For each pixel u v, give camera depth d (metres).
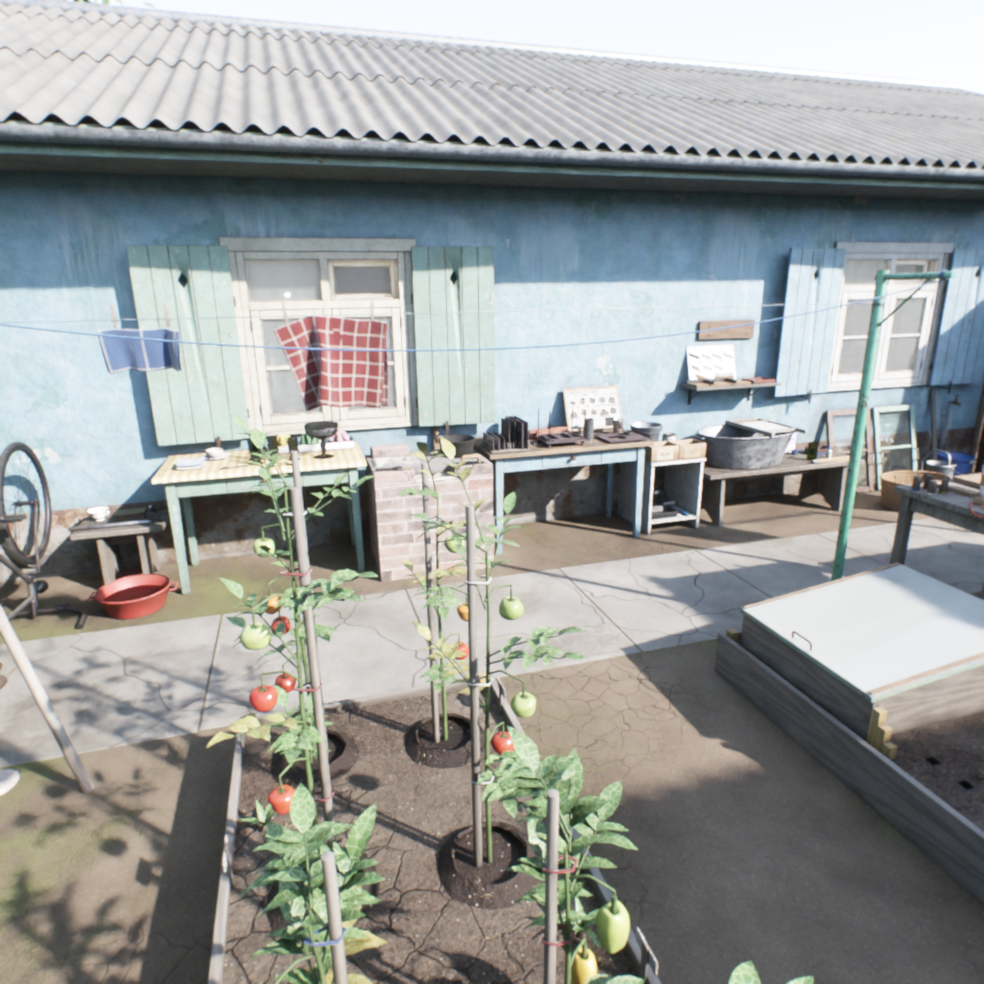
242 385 4.181
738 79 6.962
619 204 4.641
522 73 5.663
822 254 5.098
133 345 2.159
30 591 3.644
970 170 4.511
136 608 3.648
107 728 2.739
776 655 2.759
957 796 2.078
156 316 3.911
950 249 5.515
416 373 4.529
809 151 4.258
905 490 3.257
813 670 2.559
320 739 1.469
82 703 2.912
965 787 2.147
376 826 1.995
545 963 1.266
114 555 4.139
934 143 5.117
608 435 4.685
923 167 4.398
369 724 2.471
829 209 5.122
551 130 4.059
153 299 3.882
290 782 2.169
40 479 3.947
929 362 5.784
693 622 3.540
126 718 2.802
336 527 4.701
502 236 4.471
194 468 3.869
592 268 4.712
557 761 1.278
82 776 2.358
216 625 3.588
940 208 5.413
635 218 4.702
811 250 5.052
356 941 1.267
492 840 1.933
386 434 4.619
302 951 1.192
